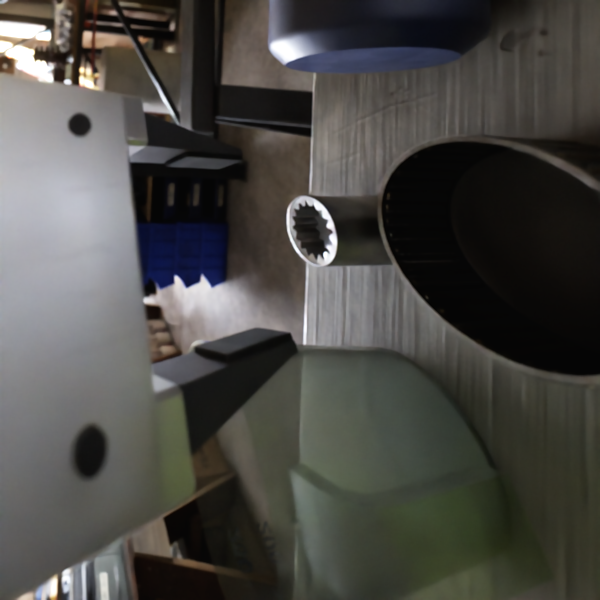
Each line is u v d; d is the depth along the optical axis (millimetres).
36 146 73
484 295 113
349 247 137
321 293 190
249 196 1596
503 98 117
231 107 541
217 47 1676
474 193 123
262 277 1448
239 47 1799
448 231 128
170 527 1359
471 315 104
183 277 1717
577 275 97
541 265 104
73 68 1601
